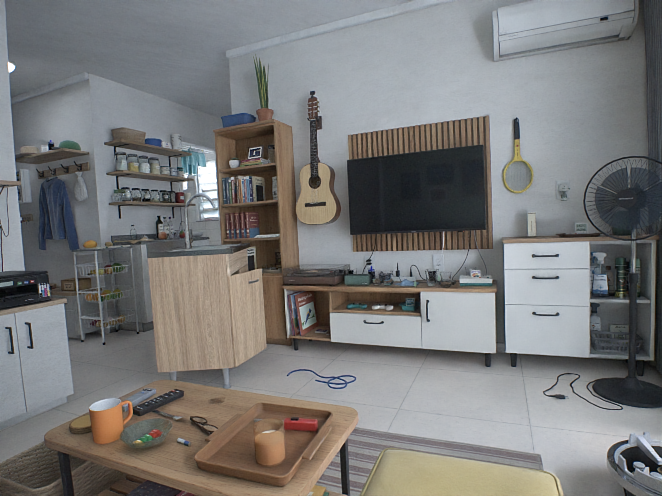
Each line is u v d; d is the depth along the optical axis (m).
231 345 2.364
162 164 4.554
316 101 3.059
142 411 1.160
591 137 2.465
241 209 3.536
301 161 3.281
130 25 2.909
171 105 4.690
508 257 2.399
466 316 2.490
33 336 2.044
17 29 2.826
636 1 2.151
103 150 3.854
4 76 2.270
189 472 0.871
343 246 3.195
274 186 3.229
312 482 0.835
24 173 4.151
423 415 1.931
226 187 3.310
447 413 1.937
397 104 2.933
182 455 0.940
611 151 2.428
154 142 4.189
